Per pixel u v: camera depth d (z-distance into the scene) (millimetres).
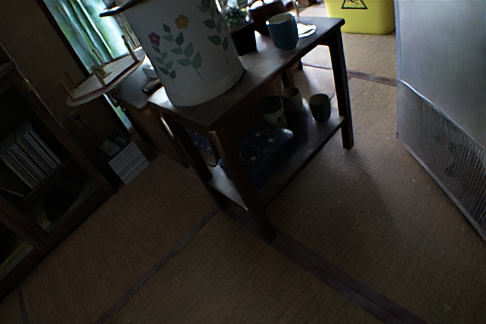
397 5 614
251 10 701
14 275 1009
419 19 561
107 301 870
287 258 789
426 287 598
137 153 1264
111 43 1352
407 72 707
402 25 635
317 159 1007
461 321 512
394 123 997
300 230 838
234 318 715
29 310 937
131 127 1652
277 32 596
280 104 874
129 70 1034
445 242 651
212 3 497
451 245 639
